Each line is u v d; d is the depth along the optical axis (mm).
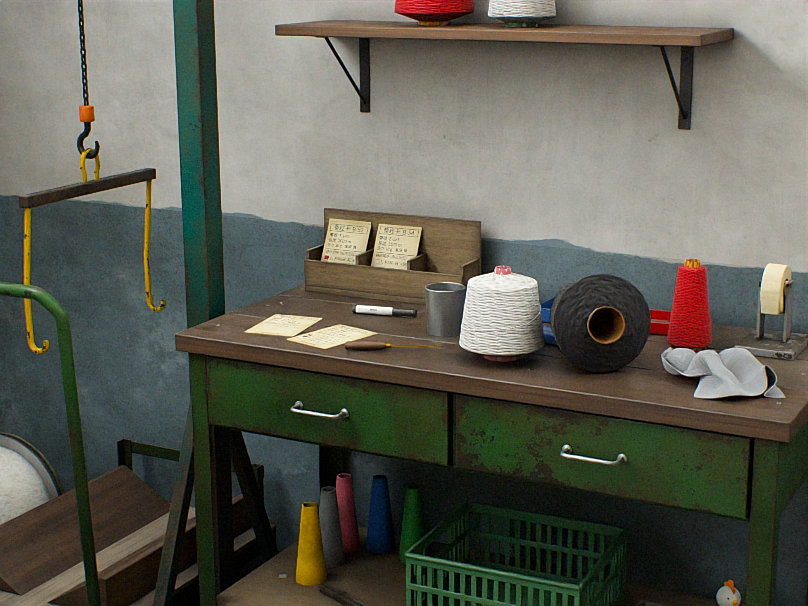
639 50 2810
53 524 3275
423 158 3086
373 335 2768
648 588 2997
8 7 3537
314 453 3393
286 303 3022
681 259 2863
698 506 2363
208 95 2874
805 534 2866
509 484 3162
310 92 3183
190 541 3180
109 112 3460
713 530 2957
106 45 3420
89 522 2821
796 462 2439
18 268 3710
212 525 2875
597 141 2892
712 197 2806
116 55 3413
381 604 2932
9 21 3545
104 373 3650
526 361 2588
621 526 3055
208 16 2846
